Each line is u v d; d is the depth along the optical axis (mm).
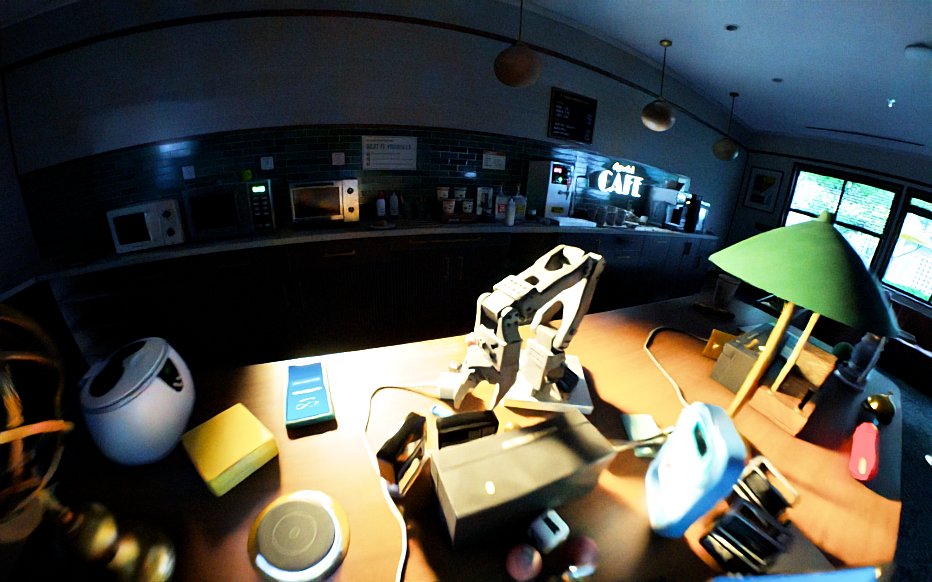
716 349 555
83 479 229
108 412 238
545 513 272
